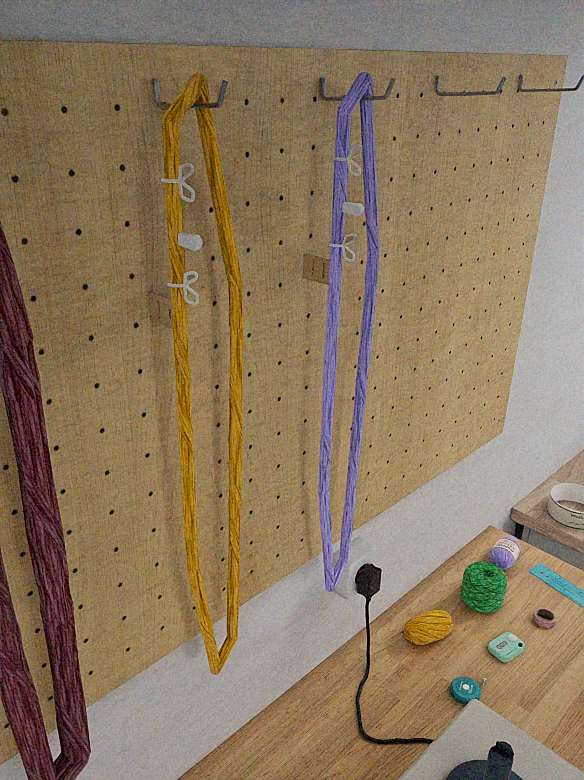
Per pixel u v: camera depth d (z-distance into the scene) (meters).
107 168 0.610
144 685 0.920
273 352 0.844
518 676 1.227
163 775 1.017
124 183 0.627
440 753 0.973
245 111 0.697
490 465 1.514
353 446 0.950
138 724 0.937
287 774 1.053
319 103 0.765
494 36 1.010
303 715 1.147
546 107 1.124
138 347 0.697
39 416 0.564
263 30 0.717
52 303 0.614
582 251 1.494
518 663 1.253
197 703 1.019
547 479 1.804
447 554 1.503
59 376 0.643
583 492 1.696
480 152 1.028
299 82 0.735
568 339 1.601
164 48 0.612
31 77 0.540
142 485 0.761
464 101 0.958
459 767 0.944
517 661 1.257
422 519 1.359
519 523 1.689
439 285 1.067
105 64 0.578
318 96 0.761
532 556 1.524
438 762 0.961
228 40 0.691
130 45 0.589
